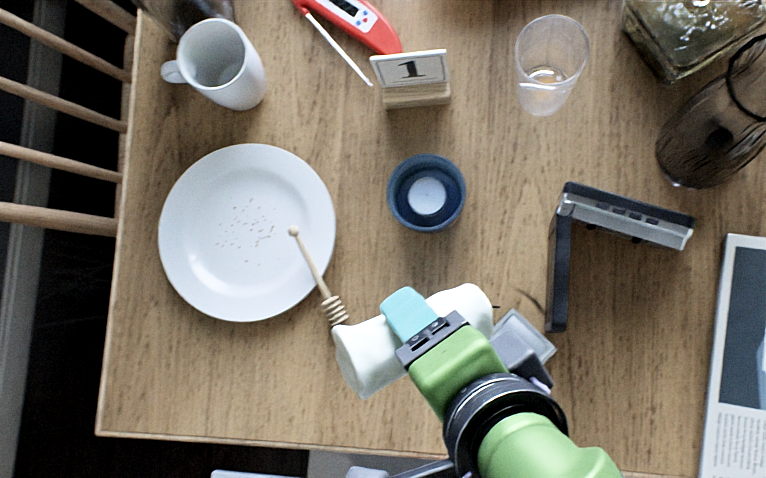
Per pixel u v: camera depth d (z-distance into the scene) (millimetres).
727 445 722
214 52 807
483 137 801
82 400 1595
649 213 683
